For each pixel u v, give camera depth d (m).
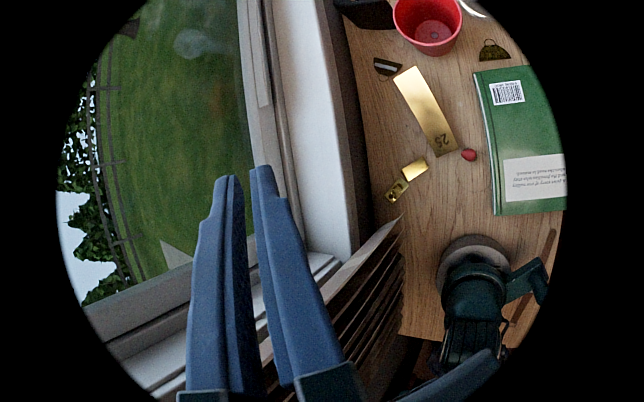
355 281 0.260
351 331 0.211
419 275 0.426
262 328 0.213
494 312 0.206
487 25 0.236
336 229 0.342
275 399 0.131
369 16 0.300
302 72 0.311
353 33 0.384
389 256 0.340
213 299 0.051
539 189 0.235
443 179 0.362
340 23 0.401
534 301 0.275
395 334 0.352
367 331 0.240
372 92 0.400
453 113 0.324
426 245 0.406
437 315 0.415
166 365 0.143
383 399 0.744
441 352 0.199
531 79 0.203
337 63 0.379
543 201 0.233
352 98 0.423
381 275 0.283
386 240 0.359
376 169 0.436
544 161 0.222
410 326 0.461
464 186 0.341
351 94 0.420
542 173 0.227
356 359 0.220
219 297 0.052
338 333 0.198
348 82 0.412
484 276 0.260
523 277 0.229
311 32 0.283
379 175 0.435
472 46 0.267
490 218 0.321
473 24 0.250
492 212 0.317
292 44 0.308
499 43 0.235
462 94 0.305
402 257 0.355
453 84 0.309
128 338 0.149
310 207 0.362
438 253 0.394
